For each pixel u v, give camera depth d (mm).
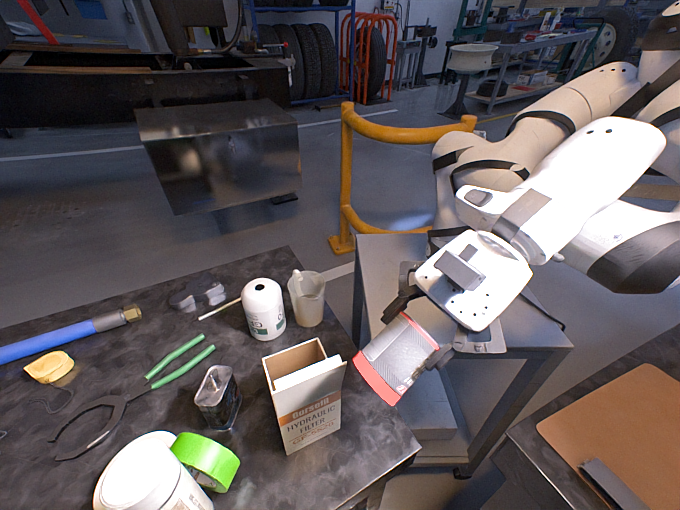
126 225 2775
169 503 402
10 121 2016
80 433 633
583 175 353
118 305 874
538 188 364
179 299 856
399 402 1260
